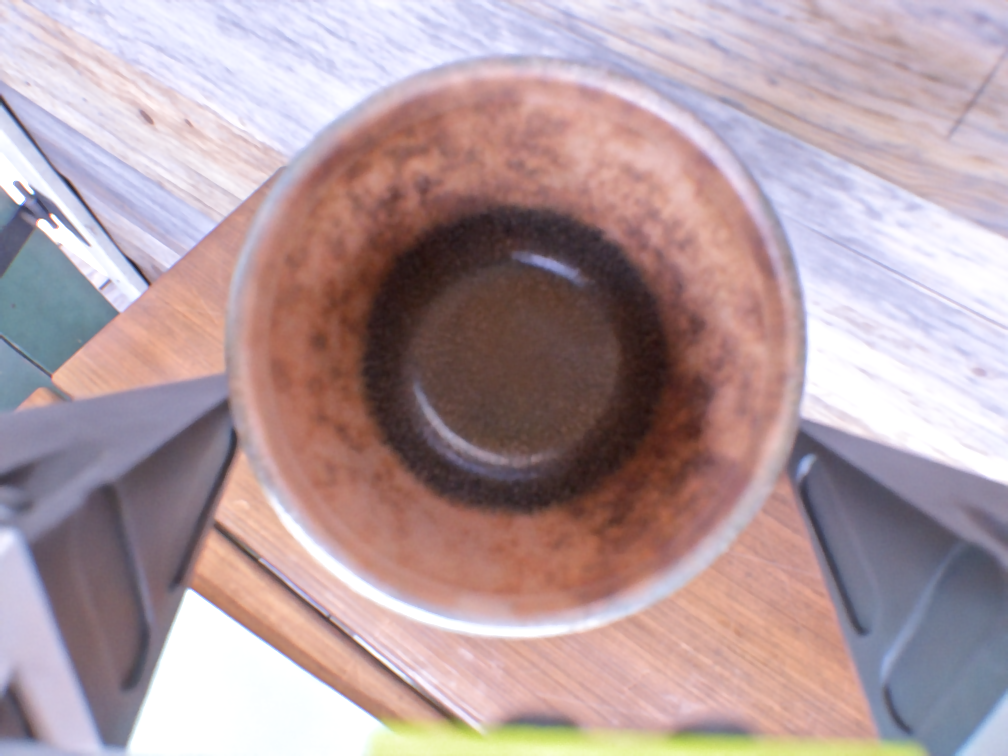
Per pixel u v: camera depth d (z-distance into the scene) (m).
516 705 0.263
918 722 0.083
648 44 0.202
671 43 0.198
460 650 0.272
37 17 0.506
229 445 0.110
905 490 0.092
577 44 0.227
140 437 0.084
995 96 0.157
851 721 0.259
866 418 0.274
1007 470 0.248
